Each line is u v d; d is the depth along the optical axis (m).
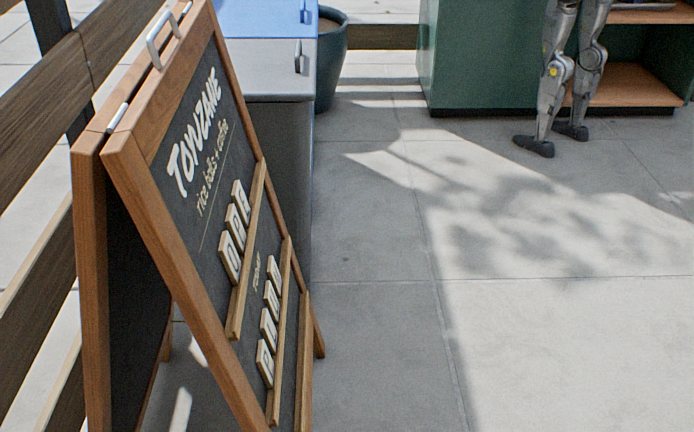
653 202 2.149
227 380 0.779
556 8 2.106
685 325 1.647
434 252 1.892
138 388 1.131
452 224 2.017
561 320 1.654
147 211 0.616
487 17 2.371
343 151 2.417
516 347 1.570
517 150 2.449
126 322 0.911
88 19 1.289
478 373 1.497
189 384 1.454
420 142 2.491
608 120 2.693
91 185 0.595
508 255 1.885
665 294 1.749
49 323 1.078
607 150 2.462
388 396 1.435
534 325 1.637
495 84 2.542
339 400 1.423
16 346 0.964
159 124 0.688
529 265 1.847
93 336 0.720
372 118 2.668
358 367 1.506
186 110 0.816
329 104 2.720
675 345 1.586
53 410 1.089
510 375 1.494
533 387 1.464
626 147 2.489
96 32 1.315
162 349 1.353
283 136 1.345
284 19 1.685
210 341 0.734
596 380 1.485
